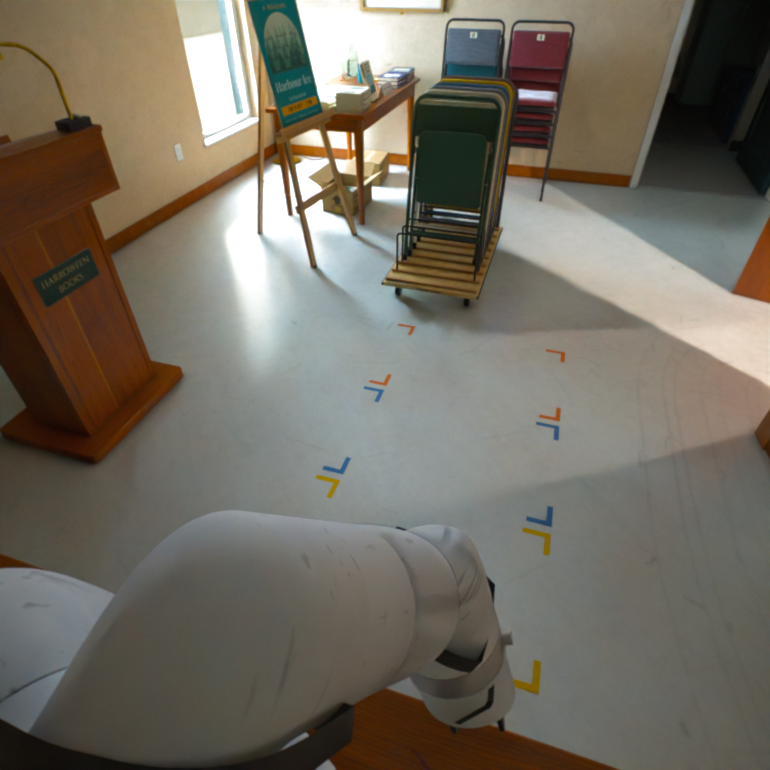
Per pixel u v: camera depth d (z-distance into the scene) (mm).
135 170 3428
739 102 5109
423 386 2329
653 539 1723
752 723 1313
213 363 2459
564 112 4147
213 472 1940
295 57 2831
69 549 1688
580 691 1368
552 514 1797
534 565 1648
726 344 2588
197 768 133
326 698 167
